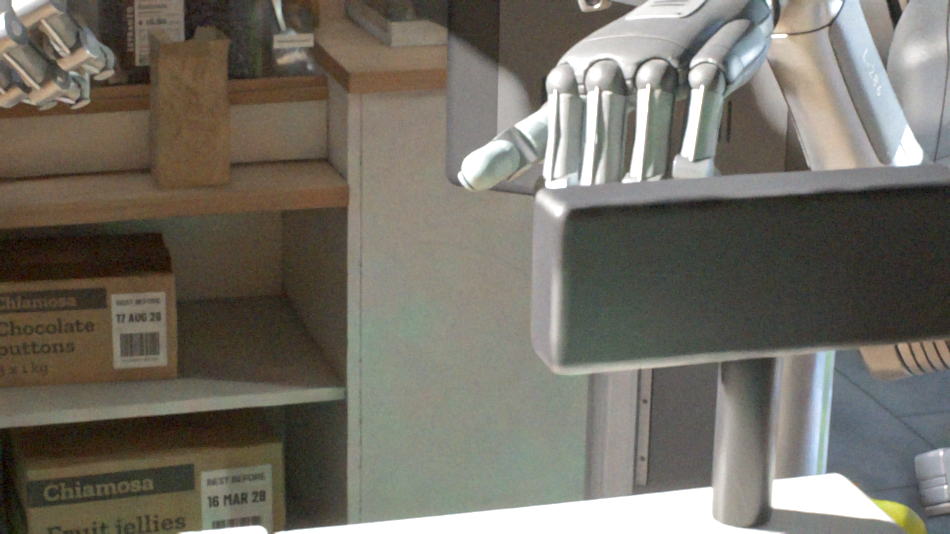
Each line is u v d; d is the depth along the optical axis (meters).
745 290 0.802
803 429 2.091
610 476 2.171
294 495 3.370
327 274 3.039
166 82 2.785
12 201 2.761
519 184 1.899
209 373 3.017
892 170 0.828
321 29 3.067
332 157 2.957
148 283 2.943
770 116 1.791
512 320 3.010
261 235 3.316
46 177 2.871
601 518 0.847
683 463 2.135
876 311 0.821
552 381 3.056
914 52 1.621
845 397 4.113
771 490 0.843
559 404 3.070
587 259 0.780
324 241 3.043
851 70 1.231
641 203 0.782
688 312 0.798
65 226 3.224
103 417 2.894
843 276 0.812
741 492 0.836
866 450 3.865
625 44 1.061
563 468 3.103
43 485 2.948
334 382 2.995
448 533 0.832
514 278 2.992
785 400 2.077
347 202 2.869
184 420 3.118
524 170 1.078
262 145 2.953
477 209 2.945
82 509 2.977
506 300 2.998
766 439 0.831
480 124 1.897
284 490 3.075
